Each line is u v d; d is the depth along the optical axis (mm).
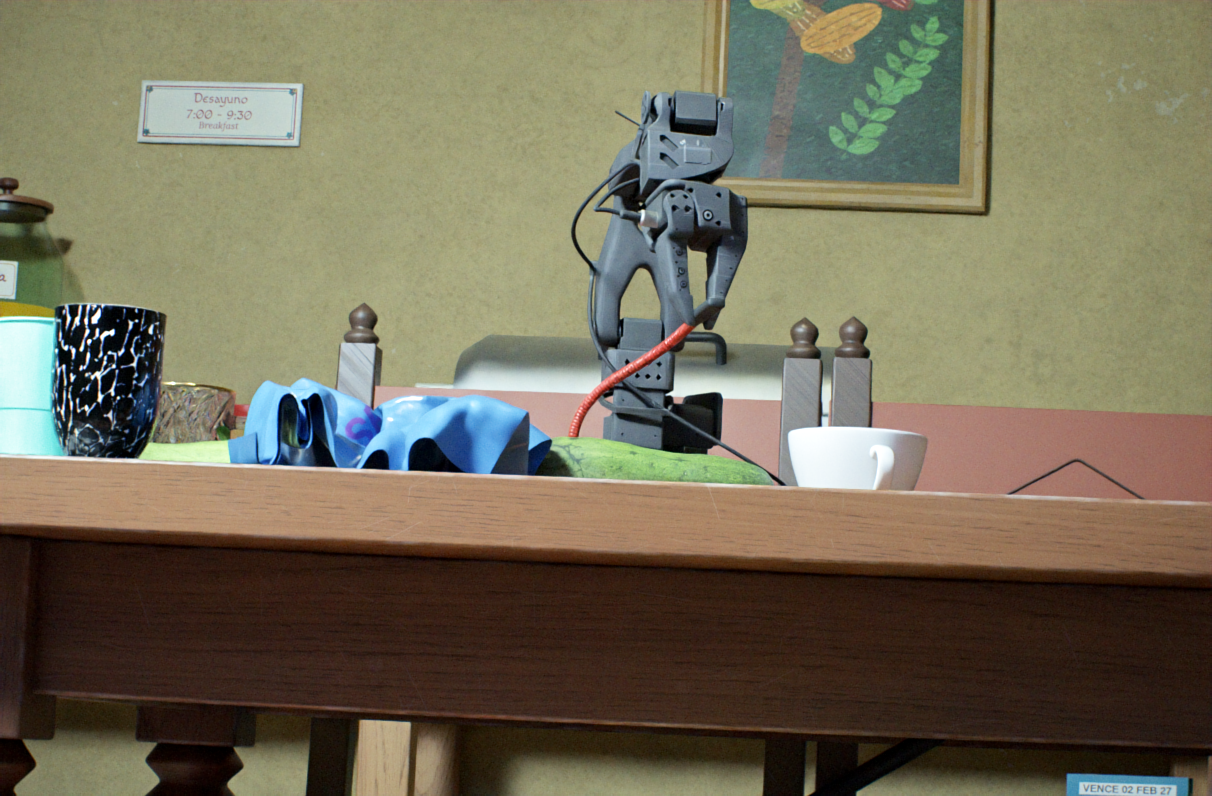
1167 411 4408
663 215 2030
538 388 3979
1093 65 4484
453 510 1757
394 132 4556
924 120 4475
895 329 4456
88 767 4467
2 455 1784
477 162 4540
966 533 1732
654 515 1748
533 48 4556
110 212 4576
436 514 1758
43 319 1903
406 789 3871
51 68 4614
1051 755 4356
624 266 2222
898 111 4480
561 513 1752
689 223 2028
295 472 1768
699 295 4486
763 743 4392
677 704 1831
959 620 1824
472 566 1852
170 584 1866
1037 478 2753
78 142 4595
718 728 1829
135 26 4612
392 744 3880
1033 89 4486
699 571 1841
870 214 4482
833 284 4472
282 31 4591
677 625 1837
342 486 1764
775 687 1828
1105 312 4434
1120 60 4482
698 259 4493
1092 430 2762
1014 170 4473
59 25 4622
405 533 1758
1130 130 4467
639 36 4545
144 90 4582
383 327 4518
